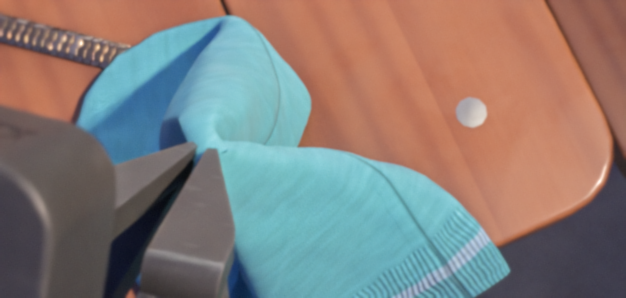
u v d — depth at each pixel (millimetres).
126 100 429
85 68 438
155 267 244
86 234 154
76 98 435
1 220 141
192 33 434
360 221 388
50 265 143
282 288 377
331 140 429
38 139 152
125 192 272
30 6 444
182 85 370
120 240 292
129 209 272
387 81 433
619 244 1184
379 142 428
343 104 432
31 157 145
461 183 424
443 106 430
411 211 401
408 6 439
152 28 440
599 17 747
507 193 422
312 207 363
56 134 155
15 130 154
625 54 741
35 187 140
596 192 423
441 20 437
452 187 424
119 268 287
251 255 356
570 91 430
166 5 442
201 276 243
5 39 439
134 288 420
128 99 429
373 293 411
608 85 738
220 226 263
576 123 427
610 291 1175
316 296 393
